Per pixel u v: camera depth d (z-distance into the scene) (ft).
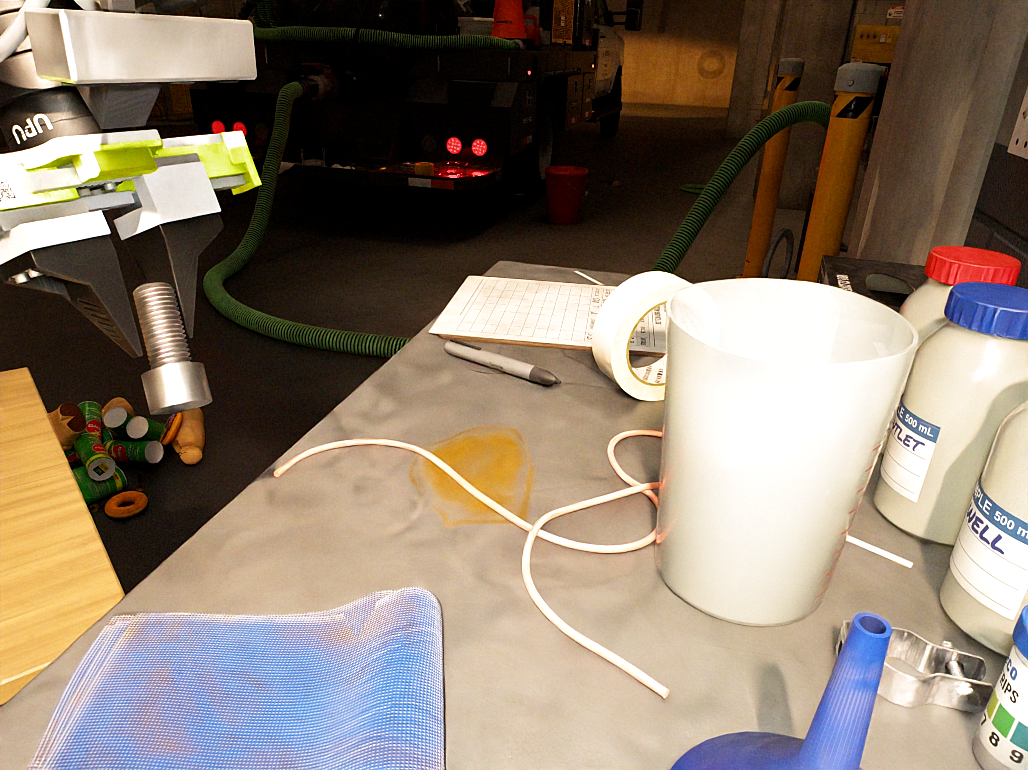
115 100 1.052
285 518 1.560
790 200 19.928
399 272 13.353
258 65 17.216
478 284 3.068
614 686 1.181
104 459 6.459
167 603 1.317
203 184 1.285
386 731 1.019
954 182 2.983
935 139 3.284
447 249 14.939
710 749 0.994
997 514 1.208
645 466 1.805
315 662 1.168
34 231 1.049
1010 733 1.013
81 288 1.150
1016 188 2.574
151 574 1.385
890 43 39.674
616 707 1.144
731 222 18.242
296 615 1.273
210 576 1.386
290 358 9.638
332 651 1.183
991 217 2.762
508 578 1.410
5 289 11.744
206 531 1.510
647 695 1.167
